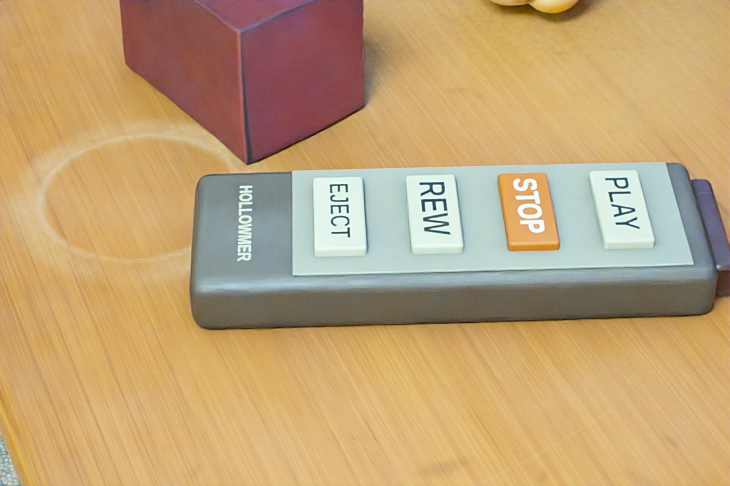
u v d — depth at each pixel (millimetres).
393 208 521
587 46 625
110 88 606
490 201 524
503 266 501
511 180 527
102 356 501
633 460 468
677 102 598
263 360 499
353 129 586
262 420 481
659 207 521
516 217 513
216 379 494
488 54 621
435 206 516
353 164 571
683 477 463
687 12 643
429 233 507
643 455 470
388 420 481
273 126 567
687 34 631
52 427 479
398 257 504
